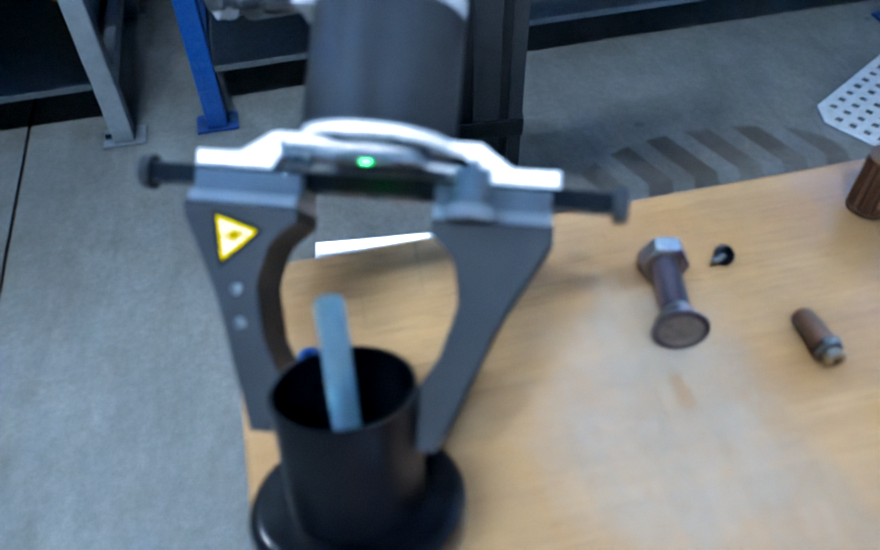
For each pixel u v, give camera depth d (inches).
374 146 10.56
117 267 64.75
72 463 52.87
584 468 13.55
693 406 14.31
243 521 49.85
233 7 15.93
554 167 71.74
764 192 18.03
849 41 84.18
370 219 67.80
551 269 16.62
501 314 10.35
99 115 78.62
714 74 80.76
